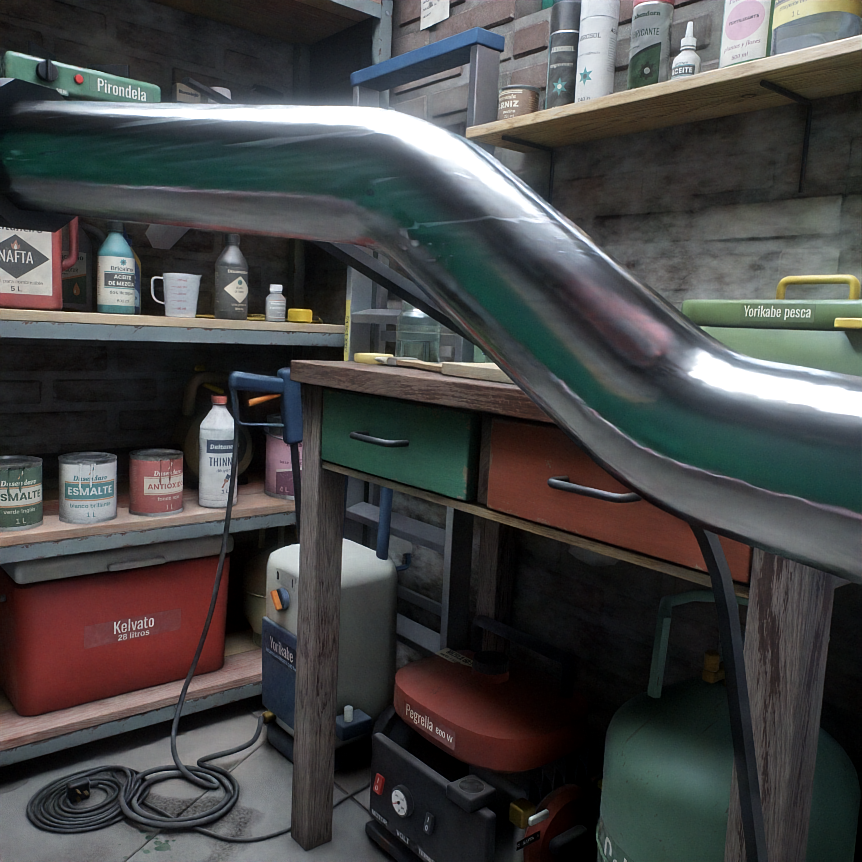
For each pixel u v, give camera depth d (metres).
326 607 1.393
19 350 1.868
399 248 0.119
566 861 1.289
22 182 0.155
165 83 2.006
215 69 2.081
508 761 1.223
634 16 1.301
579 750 1.362
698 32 1.330
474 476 1.075
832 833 0.902
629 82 1.313
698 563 0.805
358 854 1.433
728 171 1.298
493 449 1.024
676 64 1.242
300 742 1.430
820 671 0.757
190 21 2.021
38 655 1.643
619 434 0.098
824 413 0.082
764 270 1.265
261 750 1.760
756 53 1.149
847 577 0.084
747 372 0.092
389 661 1.711
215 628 1.887
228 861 1.400
